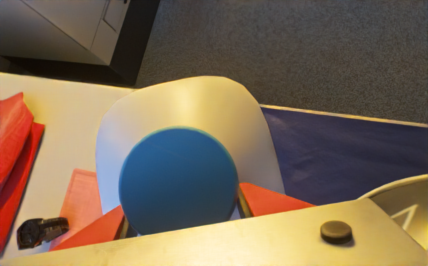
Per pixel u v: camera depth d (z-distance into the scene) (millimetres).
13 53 1694
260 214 109
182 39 1697
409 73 1302
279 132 478
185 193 112
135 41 1671
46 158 608
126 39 1608
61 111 625
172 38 1719
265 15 1576
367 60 1367
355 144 441
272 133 481
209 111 155
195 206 111
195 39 1671
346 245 67
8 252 582
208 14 1684
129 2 1589
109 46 1501
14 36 1457
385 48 1356
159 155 114
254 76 1514
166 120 152
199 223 111
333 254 65
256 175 153
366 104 1325
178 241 76
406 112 1270
